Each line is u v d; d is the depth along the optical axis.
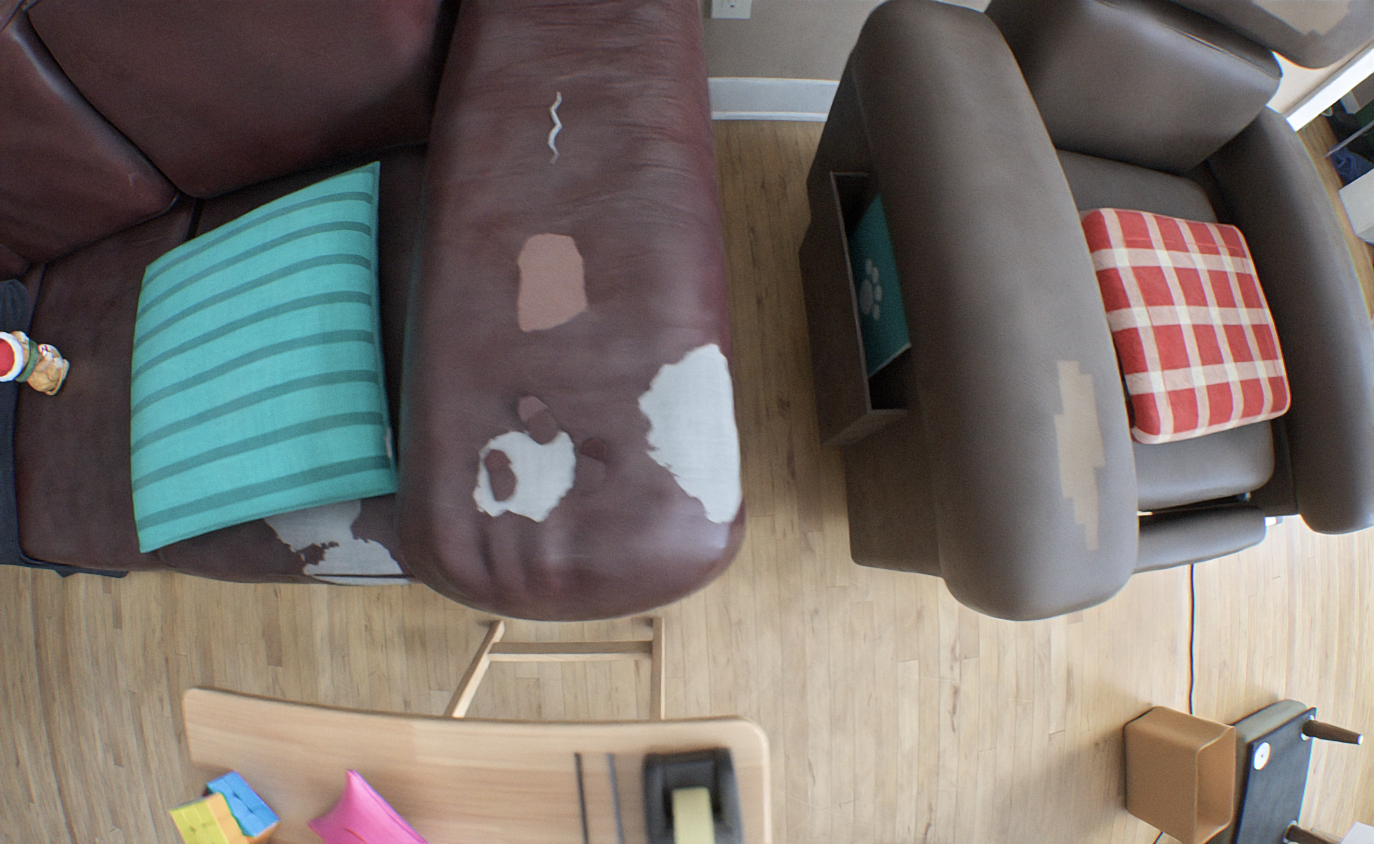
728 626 0.995
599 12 0.490
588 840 0.329
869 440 0.801
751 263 1.104
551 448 0.417
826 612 0.999
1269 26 0.324
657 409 0.422
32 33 0.278
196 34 0.370
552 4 0.493
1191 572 1.001
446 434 0.419
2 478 0.543
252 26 0.390
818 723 0.966
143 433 0.482
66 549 0.570
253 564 0.578
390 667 0.976
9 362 0.478
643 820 0.334
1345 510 0.465
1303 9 0.272
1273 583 0.993
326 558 0.579
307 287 0.507
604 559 0.409
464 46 0.491
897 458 0.698
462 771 0.338
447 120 0.475
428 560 0.419
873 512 0.801
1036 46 0.520
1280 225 0.533
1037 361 0.441
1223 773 0.732
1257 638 0.971
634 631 0.993
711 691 0.976
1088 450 0.429
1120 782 0.928
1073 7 0.441
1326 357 0.489
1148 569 0.606
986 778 0.941
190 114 0.461
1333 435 0.483
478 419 0.421
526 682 0.976
